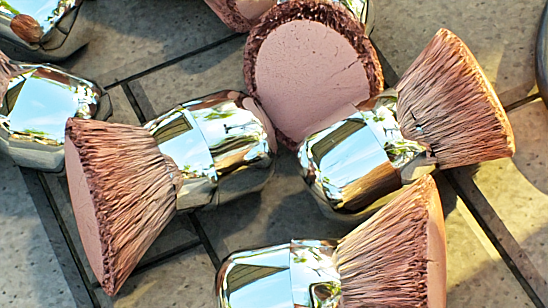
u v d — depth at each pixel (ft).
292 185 1.871
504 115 1.718
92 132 1.727
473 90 1.686
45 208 1.912
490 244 1.777
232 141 1.760
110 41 2.100
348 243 1.620
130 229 1.701
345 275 1.593
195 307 1.763
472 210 1.825
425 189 1.620
